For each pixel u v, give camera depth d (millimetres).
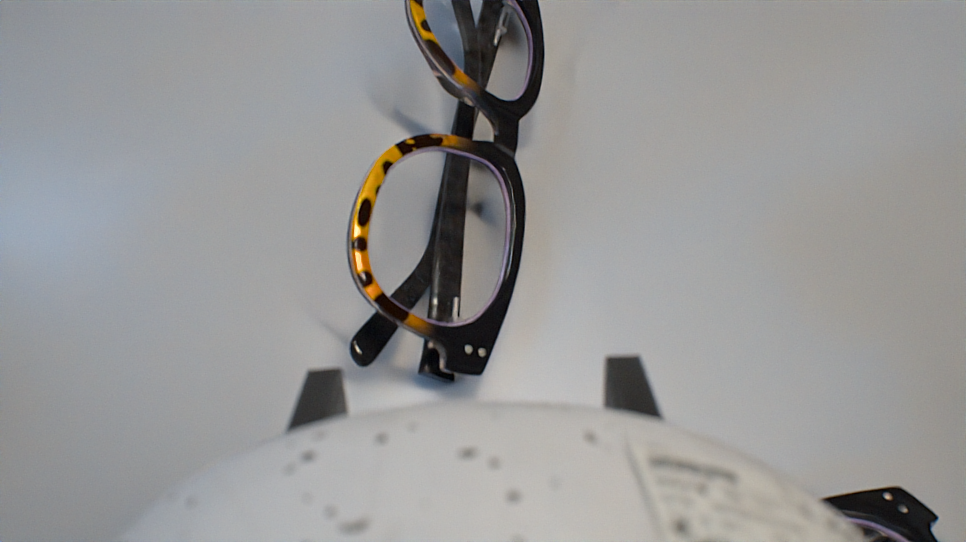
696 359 203
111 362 193
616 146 232
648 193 226
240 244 210
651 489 50
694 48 252
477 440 55
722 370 202
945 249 223
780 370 204
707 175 230
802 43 256
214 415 189
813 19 261
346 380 195
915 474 193
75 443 184
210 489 57
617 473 52
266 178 220
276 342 198
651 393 84
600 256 215
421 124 232
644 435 58
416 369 197
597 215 221
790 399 200
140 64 235
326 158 224
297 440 60
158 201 214
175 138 224
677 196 226
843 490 190
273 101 232
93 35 239
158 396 190
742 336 207
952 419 200
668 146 234
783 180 231
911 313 213
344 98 234
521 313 206
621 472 52
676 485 51
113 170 218
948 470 194
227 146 224
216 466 63
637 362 90
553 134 233
